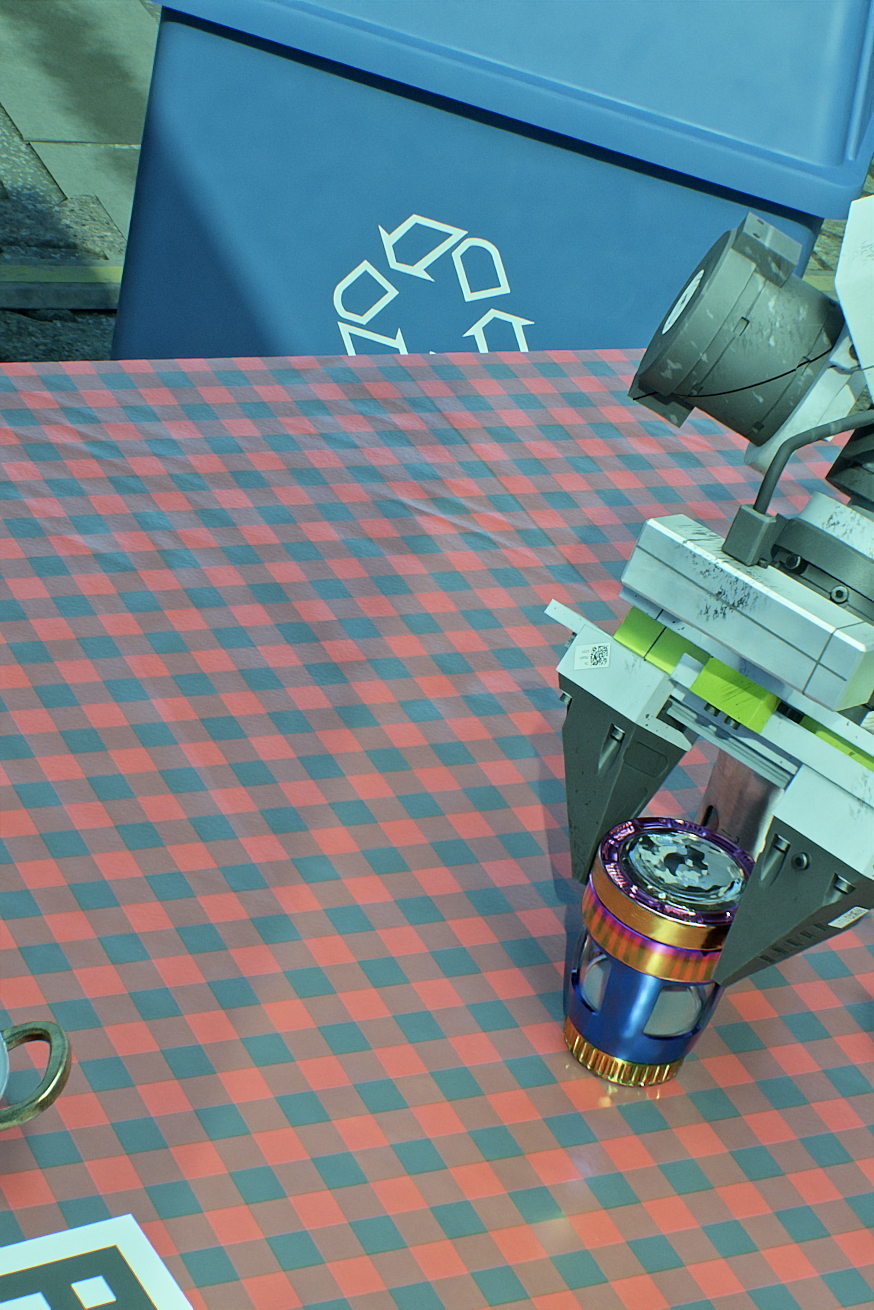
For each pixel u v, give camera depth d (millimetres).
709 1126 1059
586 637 1063
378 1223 977
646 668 1044
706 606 966
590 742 1057
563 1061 1070
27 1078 996
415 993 1083
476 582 1342
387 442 1434
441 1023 1072
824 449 1540
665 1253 997
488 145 1998
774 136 1944
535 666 1293
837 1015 1132
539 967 1113
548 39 1952
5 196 3267
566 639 1318
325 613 1289
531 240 2025
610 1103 1056
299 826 1153
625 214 1997
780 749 1015
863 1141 1072
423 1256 969
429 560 1348
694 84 1943
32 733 1163
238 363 1466
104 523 1309
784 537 1022
